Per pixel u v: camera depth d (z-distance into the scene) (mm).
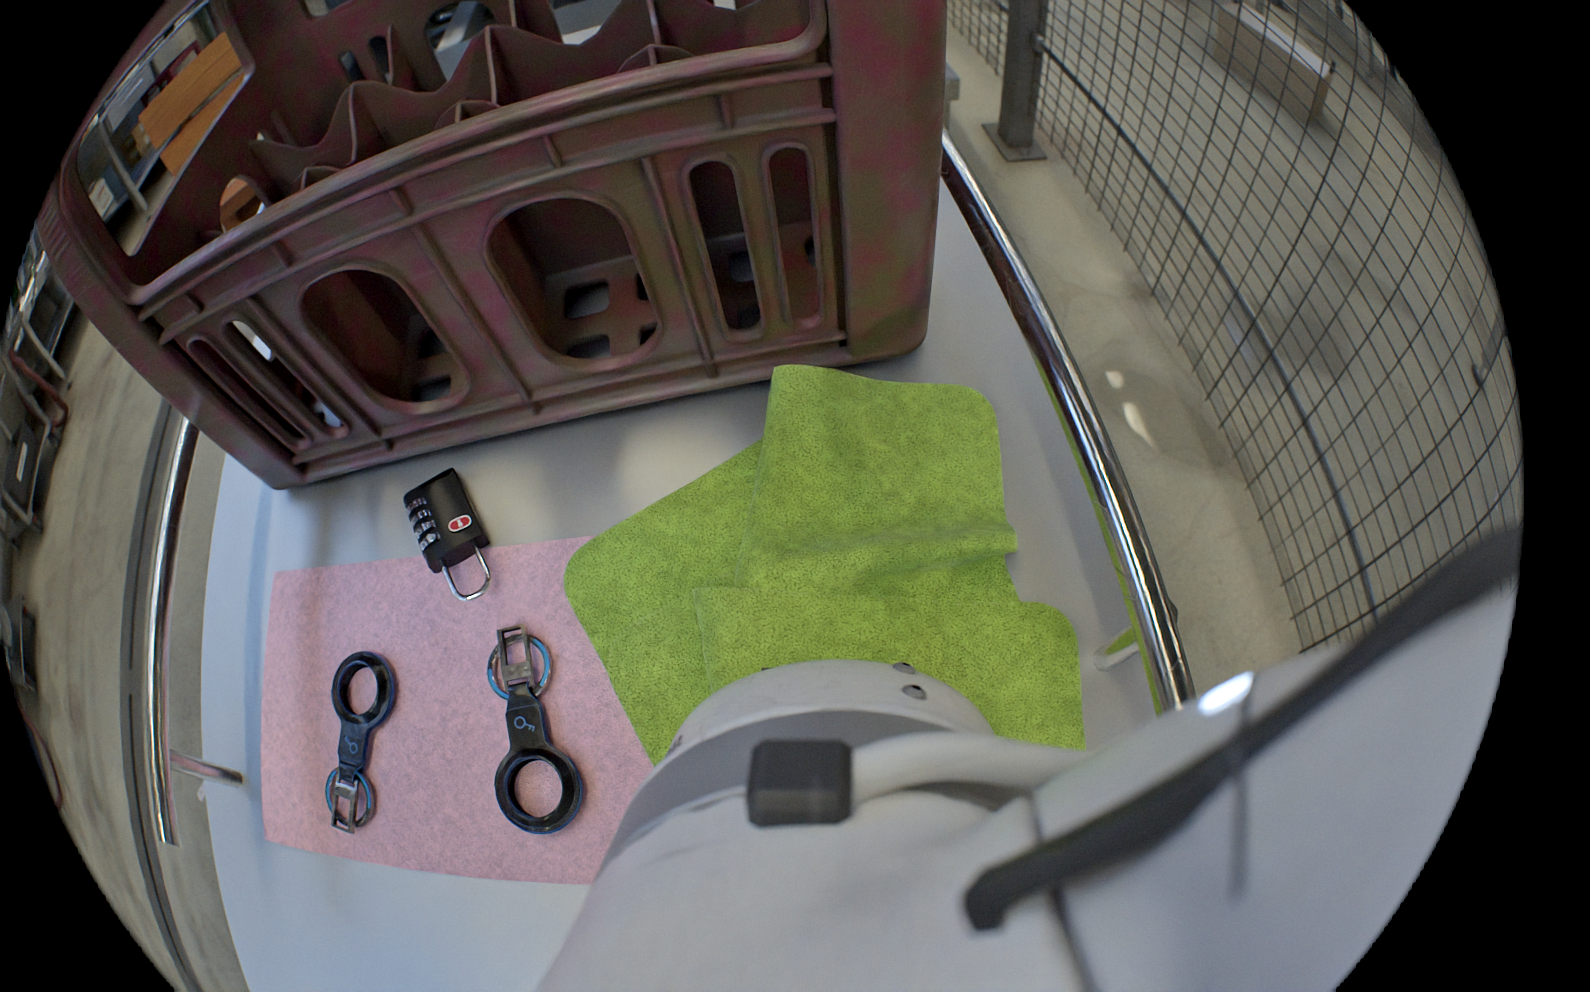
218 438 309
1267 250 1157
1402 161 1320
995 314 369
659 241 271
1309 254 1145
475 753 298
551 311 388
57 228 138
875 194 253
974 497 323
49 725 1006
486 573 326
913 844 70
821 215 270
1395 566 836
